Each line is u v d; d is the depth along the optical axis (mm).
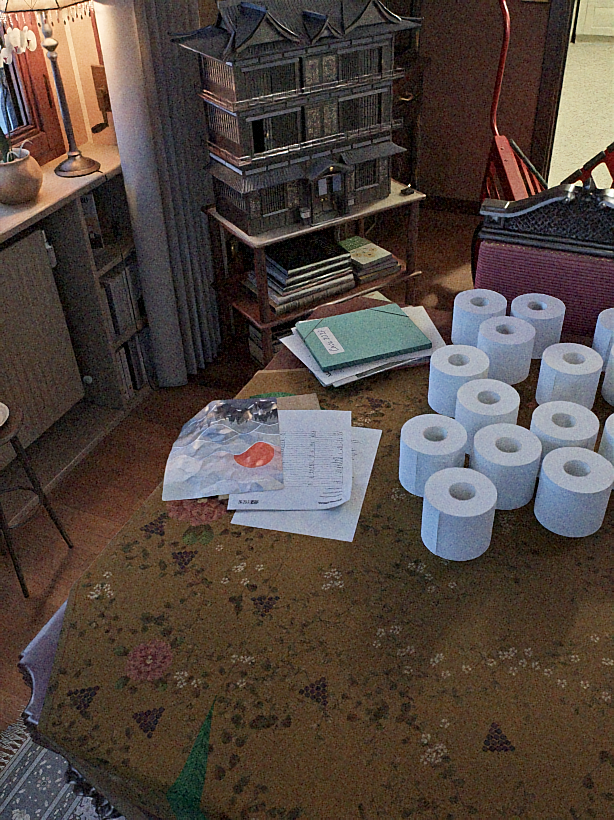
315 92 2277
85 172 2389
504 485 1257
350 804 911
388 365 1610
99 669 1075
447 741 969
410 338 1662
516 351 1525
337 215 2523
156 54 2333
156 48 2322
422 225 4077
